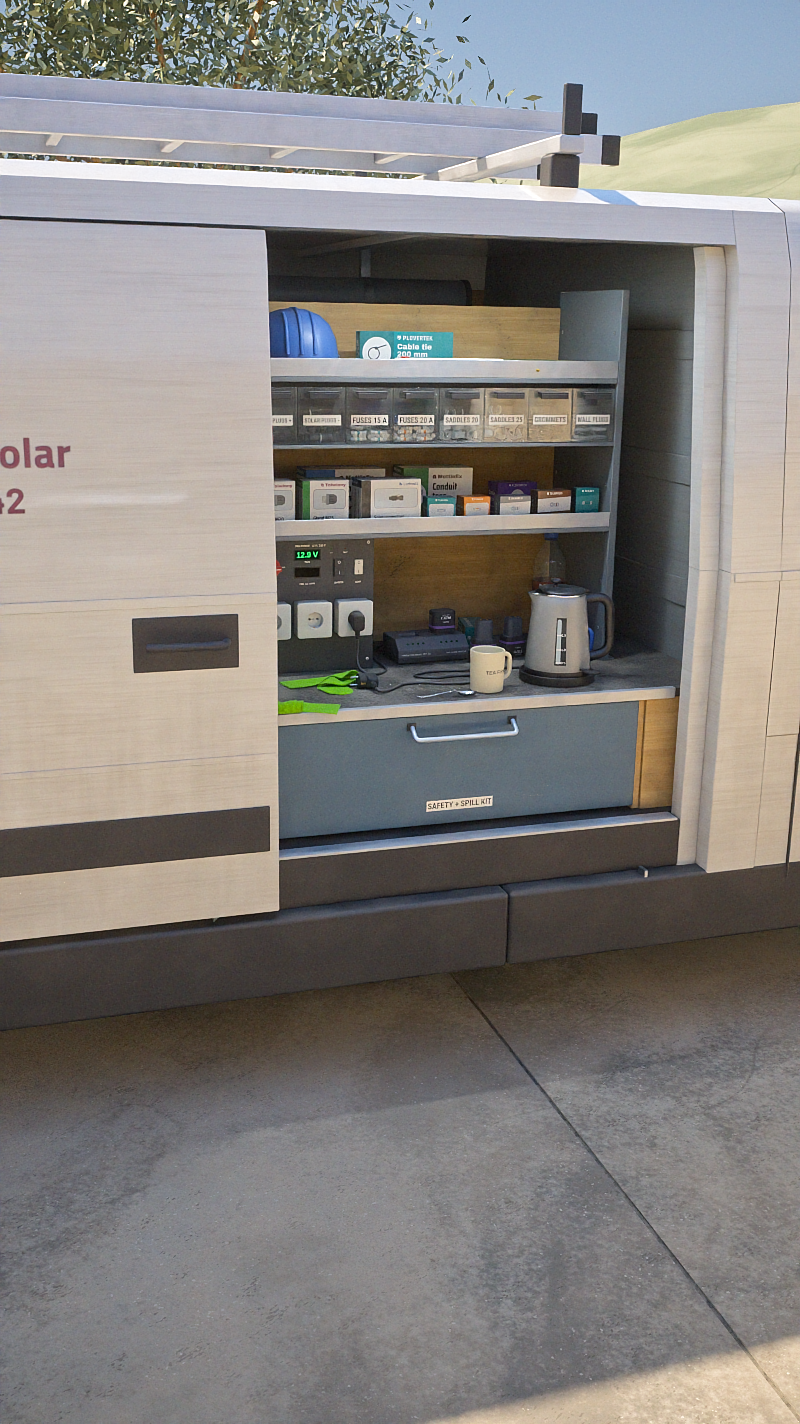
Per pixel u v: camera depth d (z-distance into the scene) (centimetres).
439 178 357.5
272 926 294.6
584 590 323.1
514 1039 335.8
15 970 279.5
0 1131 293.8
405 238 335.1
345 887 303.4
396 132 323.0
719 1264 255.8
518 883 316.6
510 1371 228.6
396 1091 312.0
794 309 301.3
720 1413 220.4
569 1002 354.8
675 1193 276.7
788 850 331.4
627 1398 223.2
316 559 326.0
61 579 262.7
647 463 359.7
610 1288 248.9
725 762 319.7
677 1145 293.1
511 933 313.7
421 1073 319.7
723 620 311.2
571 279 396.8
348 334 343.0
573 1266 254.6
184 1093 309.6
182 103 310.1
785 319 301.0
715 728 317.7
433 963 309.3
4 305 251.7
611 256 372.4
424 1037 336.0
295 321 314.4
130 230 257.1
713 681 317.2
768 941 392.5
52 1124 296.7
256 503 271.8
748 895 331.4
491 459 363.1
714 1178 281.9
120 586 266.3
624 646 365.7
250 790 285.2
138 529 265.6
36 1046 328.5
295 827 304.1
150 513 265.8
